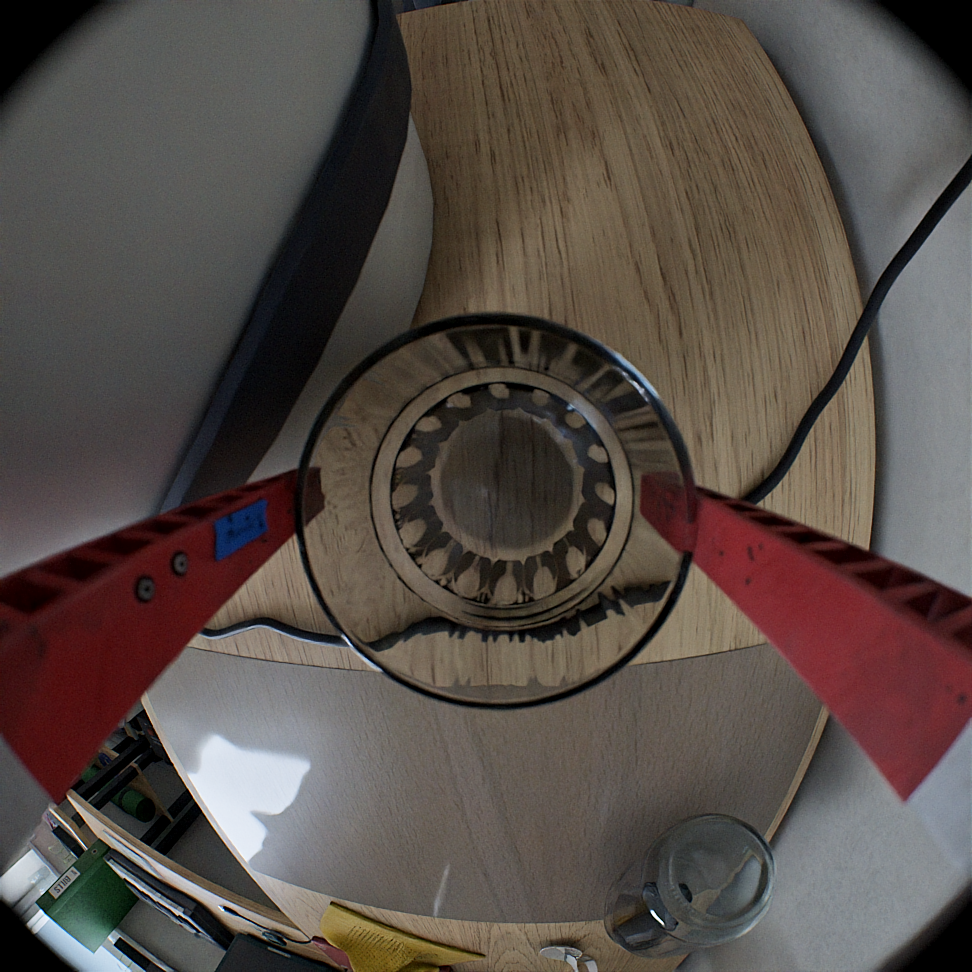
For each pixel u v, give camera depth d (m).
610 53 0.118
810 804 0.173
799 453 0.145
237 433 0.075
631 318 0.146
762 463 0.148
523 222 0.143
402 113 0.070
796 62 0.096
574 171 0.136
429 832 0.203
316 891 0.244
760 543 0.053
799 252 0.129
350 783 0.201
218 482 0.082
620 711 0.173
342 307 0.086
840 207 0.132
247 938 0.438
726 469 0.151
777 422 0.145
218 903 0.432
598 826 0.188
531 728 0.179
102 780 0.637
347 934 0.258
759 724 0.167
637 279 0.143
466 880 0.211
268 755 0.207
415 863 0.212
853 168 0.107
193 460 0.068
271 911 0.424
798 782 0.172
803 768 0.170
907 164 0.071
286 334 0.071
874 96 0.064
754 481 0.150
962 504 0.094
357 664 0.184
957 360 0.087
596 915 0.211
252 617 0.188
